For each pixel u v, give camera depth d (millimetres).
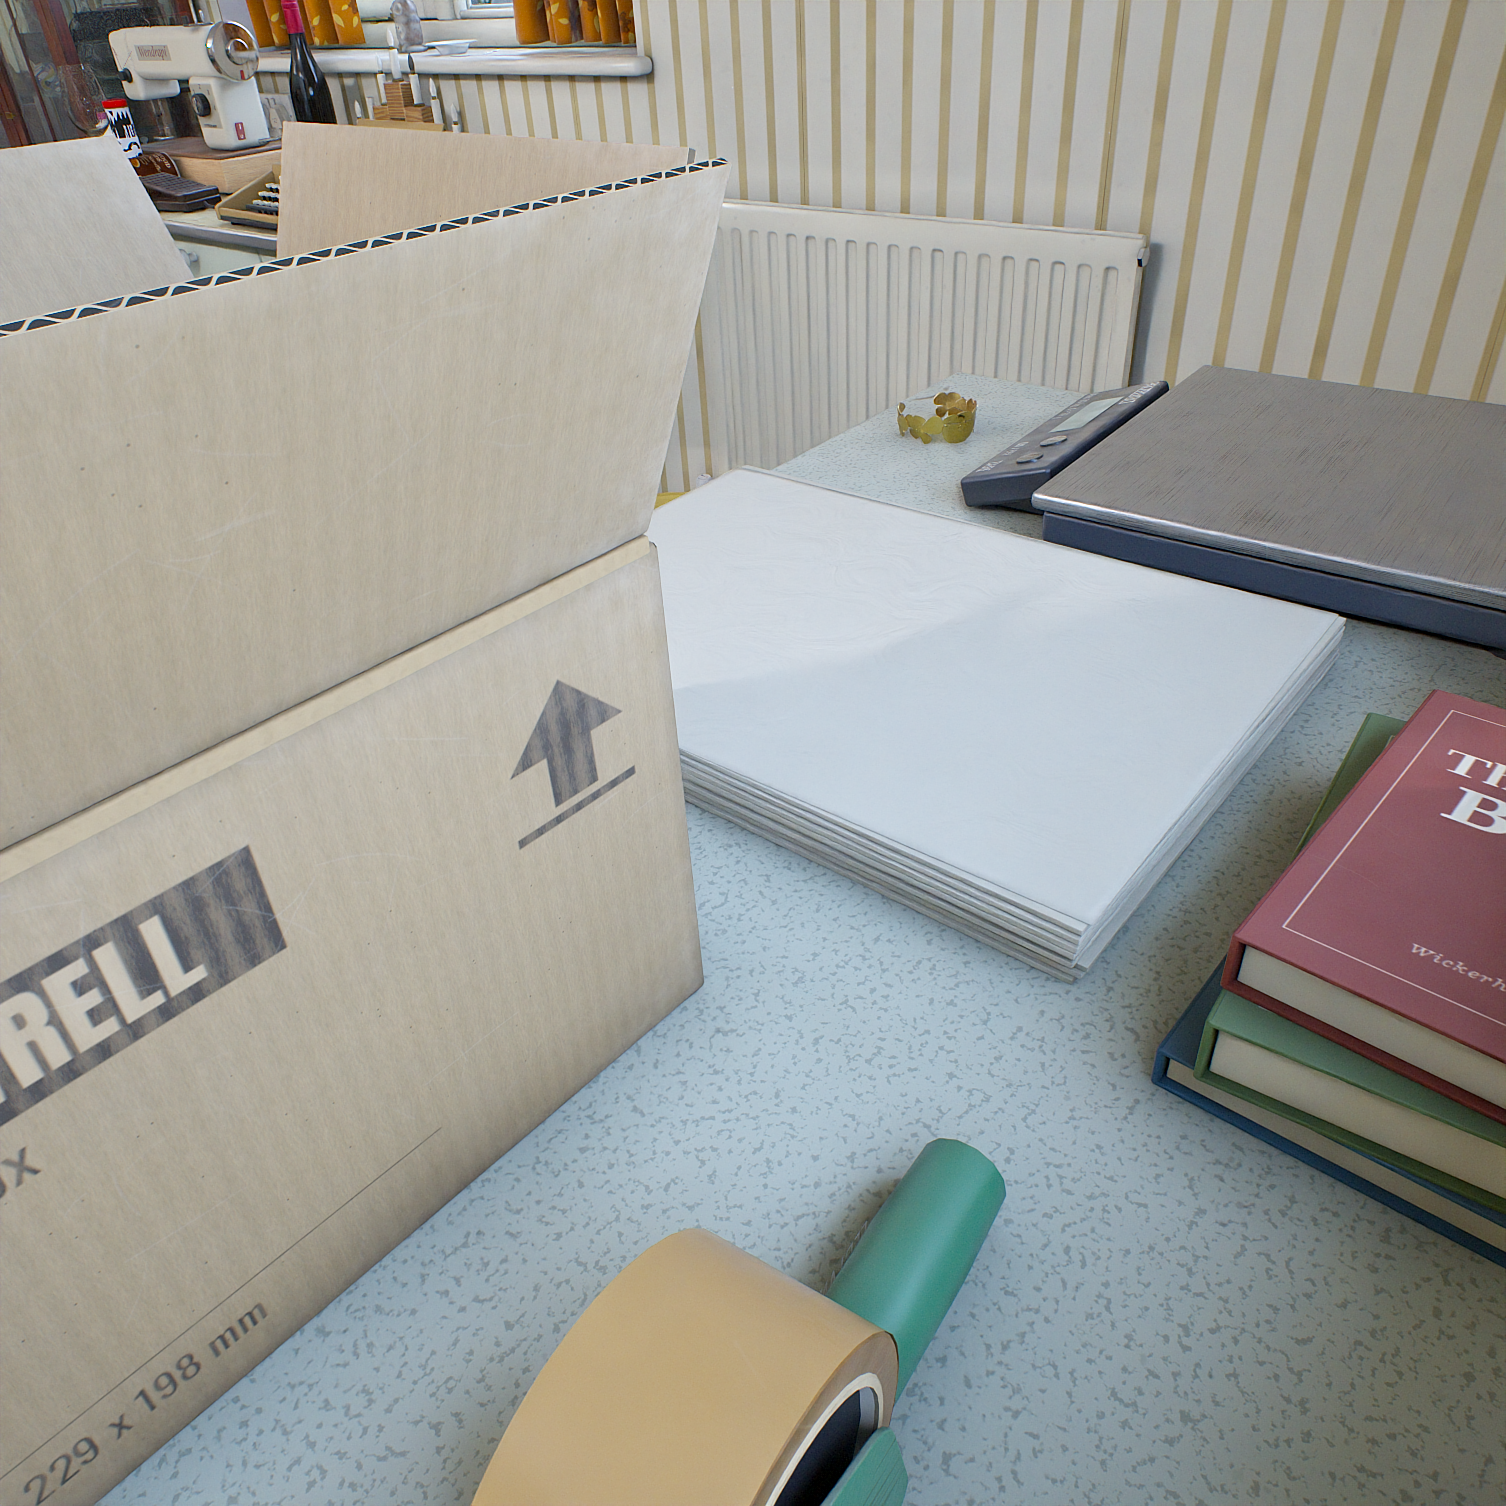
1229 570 692
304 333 214
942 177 1768
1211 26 1455
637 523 346
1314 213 1481
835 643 630
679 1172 397
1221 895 493
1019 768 527
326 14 2562
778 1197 387
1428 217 1407
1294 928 377
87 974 265
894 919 492
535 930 376
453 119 2263
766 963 475
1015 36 1607
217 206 2002
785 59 1840
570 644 344
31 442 188
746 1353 224
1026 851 480
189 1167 305
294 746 285
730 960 478
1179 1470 312
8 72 2739
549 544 318
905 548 721
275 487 233
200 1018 292
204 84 2214
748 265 2021
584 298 264
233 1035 301
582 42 2243
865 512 769
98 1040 273
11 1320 281
